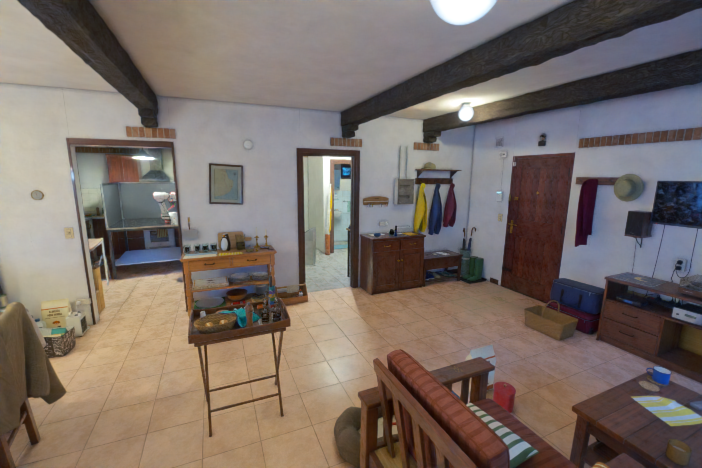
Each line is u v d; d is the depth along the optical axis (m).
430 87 2.603
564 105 2.997
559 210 4.118
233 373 2.772
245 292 4.119
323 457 1.945
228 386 2.395
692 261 2.969
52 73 2.737
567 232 4.041
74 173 3.354
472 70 2.173
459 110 3.799
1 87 3.010
